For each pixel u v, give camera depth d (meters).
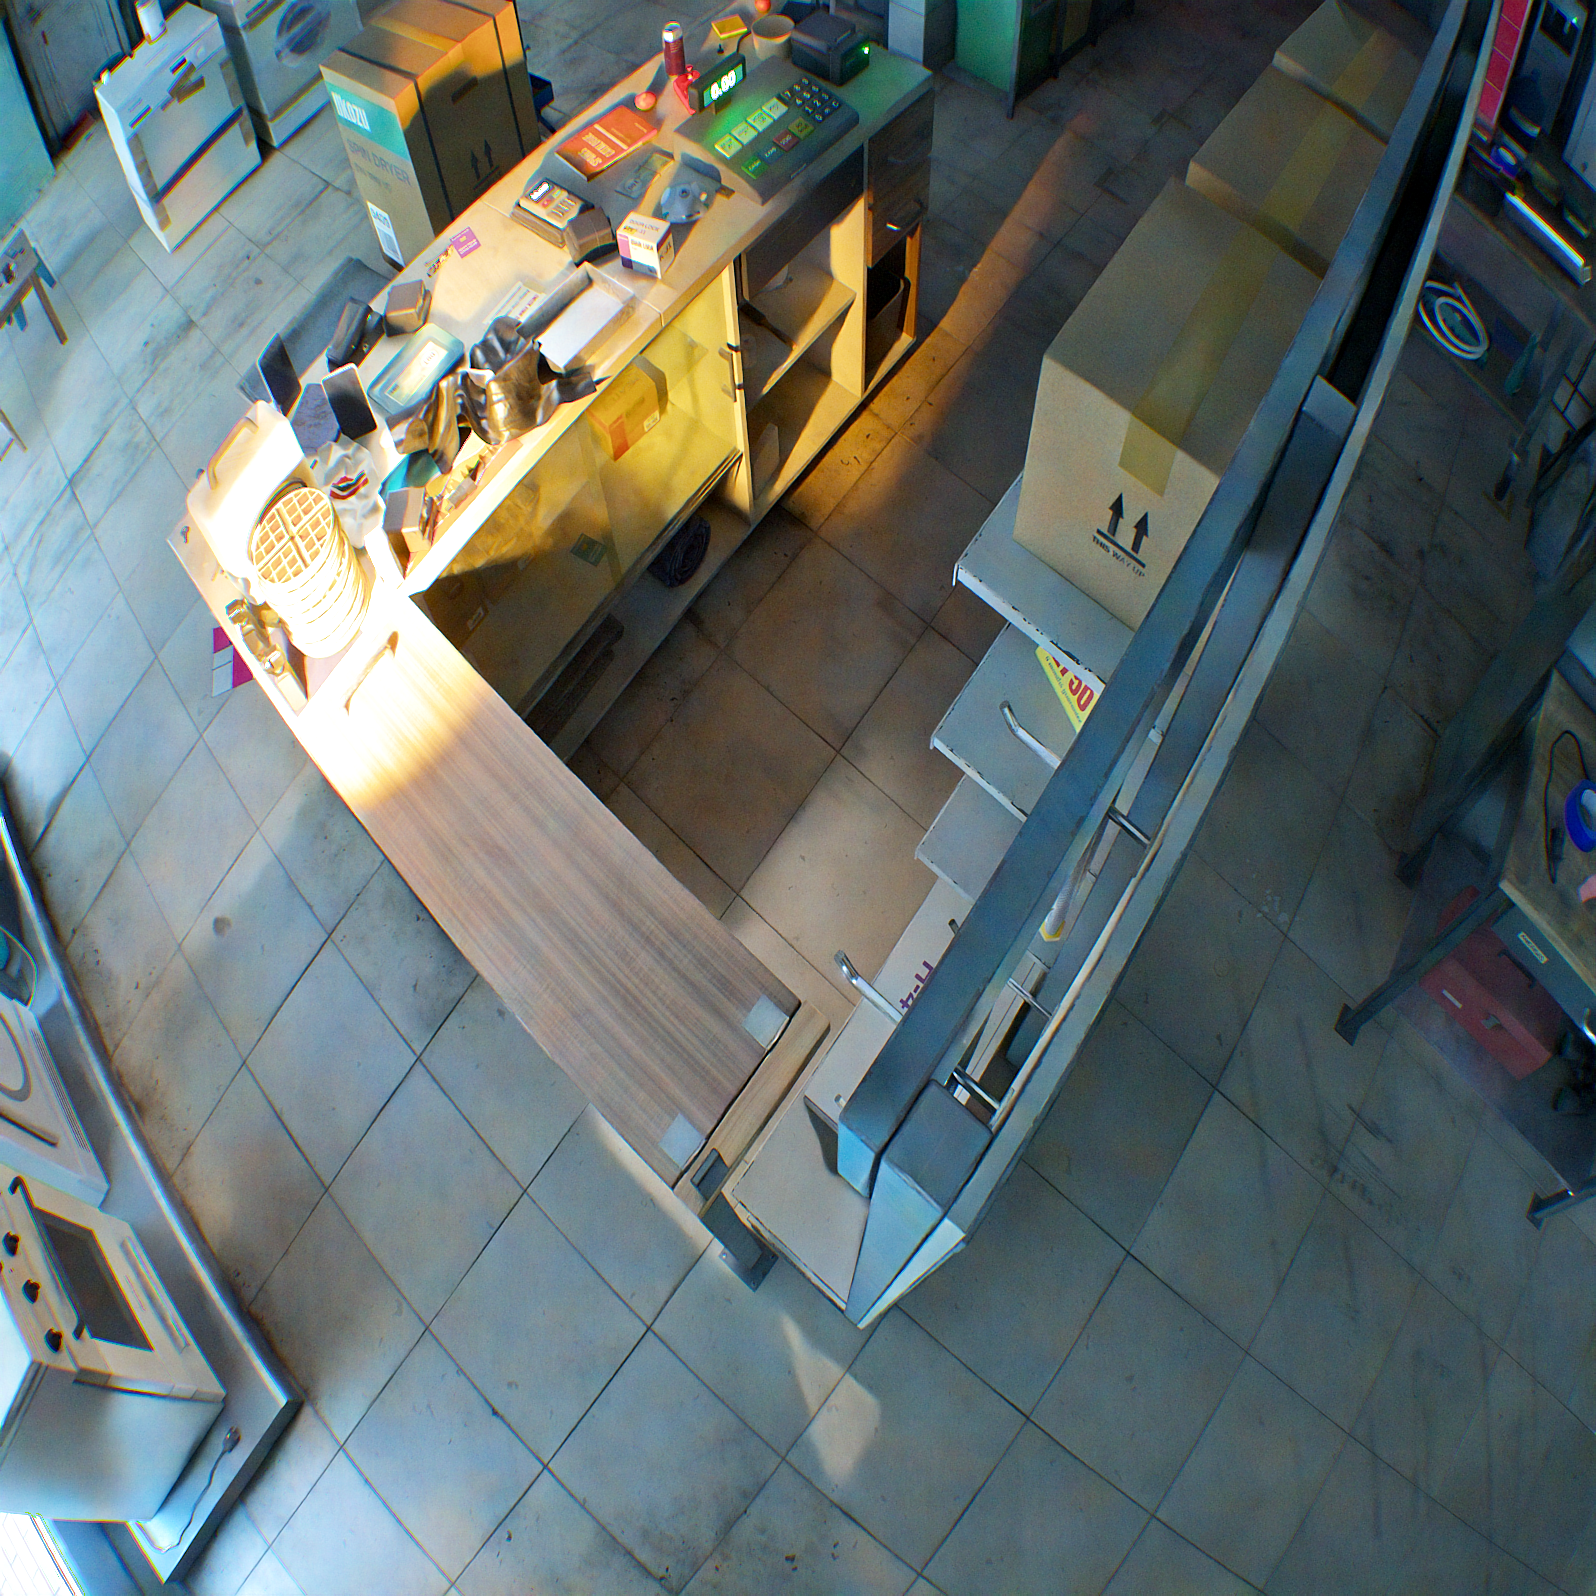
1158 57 4.002
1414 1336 2.070
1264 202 1.010
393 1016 2.461
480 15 2.734
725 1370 2.153
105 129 4.477
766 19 2.358
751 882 2.588
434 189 2.945
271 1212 2.255
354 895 2.582
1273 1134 2.310
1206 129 3.781
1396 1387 2.024
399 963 2.514
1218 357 0.910
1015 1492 2.024
